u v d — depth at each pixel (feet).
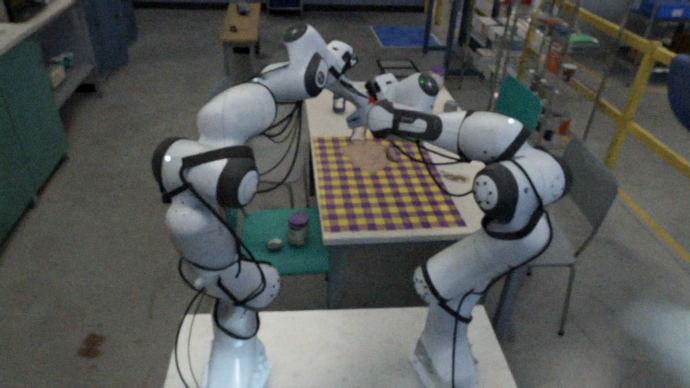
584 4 18.677
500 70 14.086
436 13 21.688
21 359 6.790
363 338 4.831
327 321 4.989
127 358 6.878
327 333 4.863
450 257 3.803
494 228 3.420
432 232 5.598
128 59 15.747
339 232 5.524
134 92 14.431
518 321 7.755
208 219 3.140
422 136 3.723
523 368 7.027
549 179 3.193
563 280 8.579
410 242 5.767
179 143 3.146
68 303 7.659
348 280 8.348
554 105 14.993
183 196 3.133
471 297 4.141
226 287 3.731
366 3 23.134
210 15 21.665
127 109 13.466
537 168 3.185
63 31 13.333
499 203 3.097
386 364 4.592
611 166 10.536
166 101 14.008
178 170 3.056
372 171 6.630
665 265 9.030
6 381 6.502
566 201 10.644
